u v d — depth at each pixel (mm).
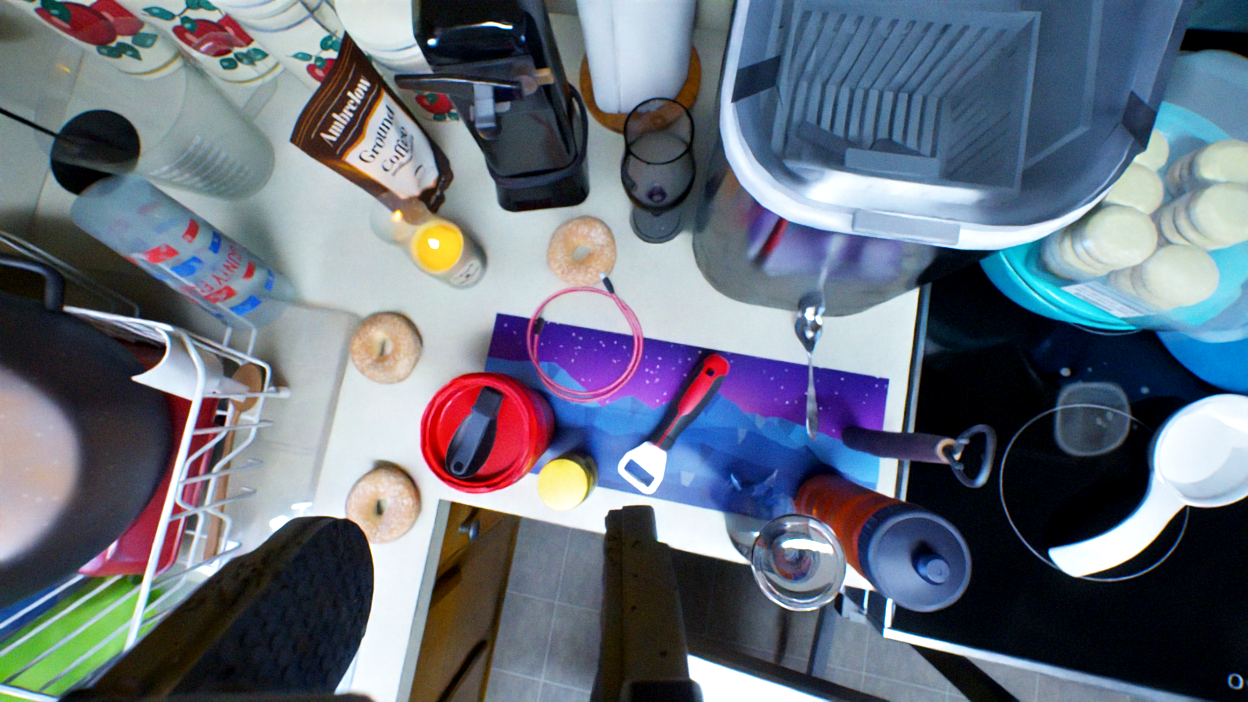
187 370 422
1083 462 488
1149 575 472
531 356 536
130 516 450
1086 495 484
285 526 100
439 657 675
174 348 405
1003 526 487
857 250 316
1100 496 483
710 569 1373
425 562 532
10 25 572
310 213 590
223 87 619
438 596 640
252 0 445
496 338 553
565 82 464
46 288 423
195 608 79
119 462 426
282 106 610
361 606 114
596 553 1402
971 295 514
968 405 502
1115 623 470
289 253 586
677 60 489
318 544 98
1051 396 497
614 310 547
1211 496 457
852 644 1323
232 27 537
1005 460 493
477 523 665
